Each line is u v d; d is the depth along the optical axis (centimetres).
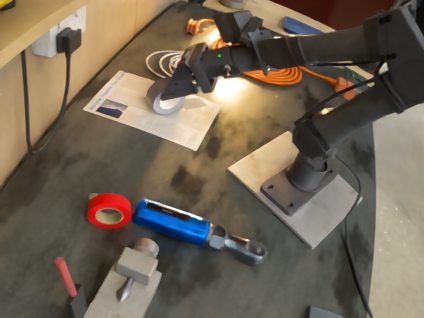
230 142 77.0
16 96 61.6
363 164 79.0
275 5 114.1
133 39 94.7
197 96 82.1
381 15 34.7
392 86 40.6
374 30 37.0
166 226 64.3
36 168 71.6
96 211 63.3
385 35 35.7
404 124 233.6
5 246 65.2
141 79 83.4
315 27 109.9
